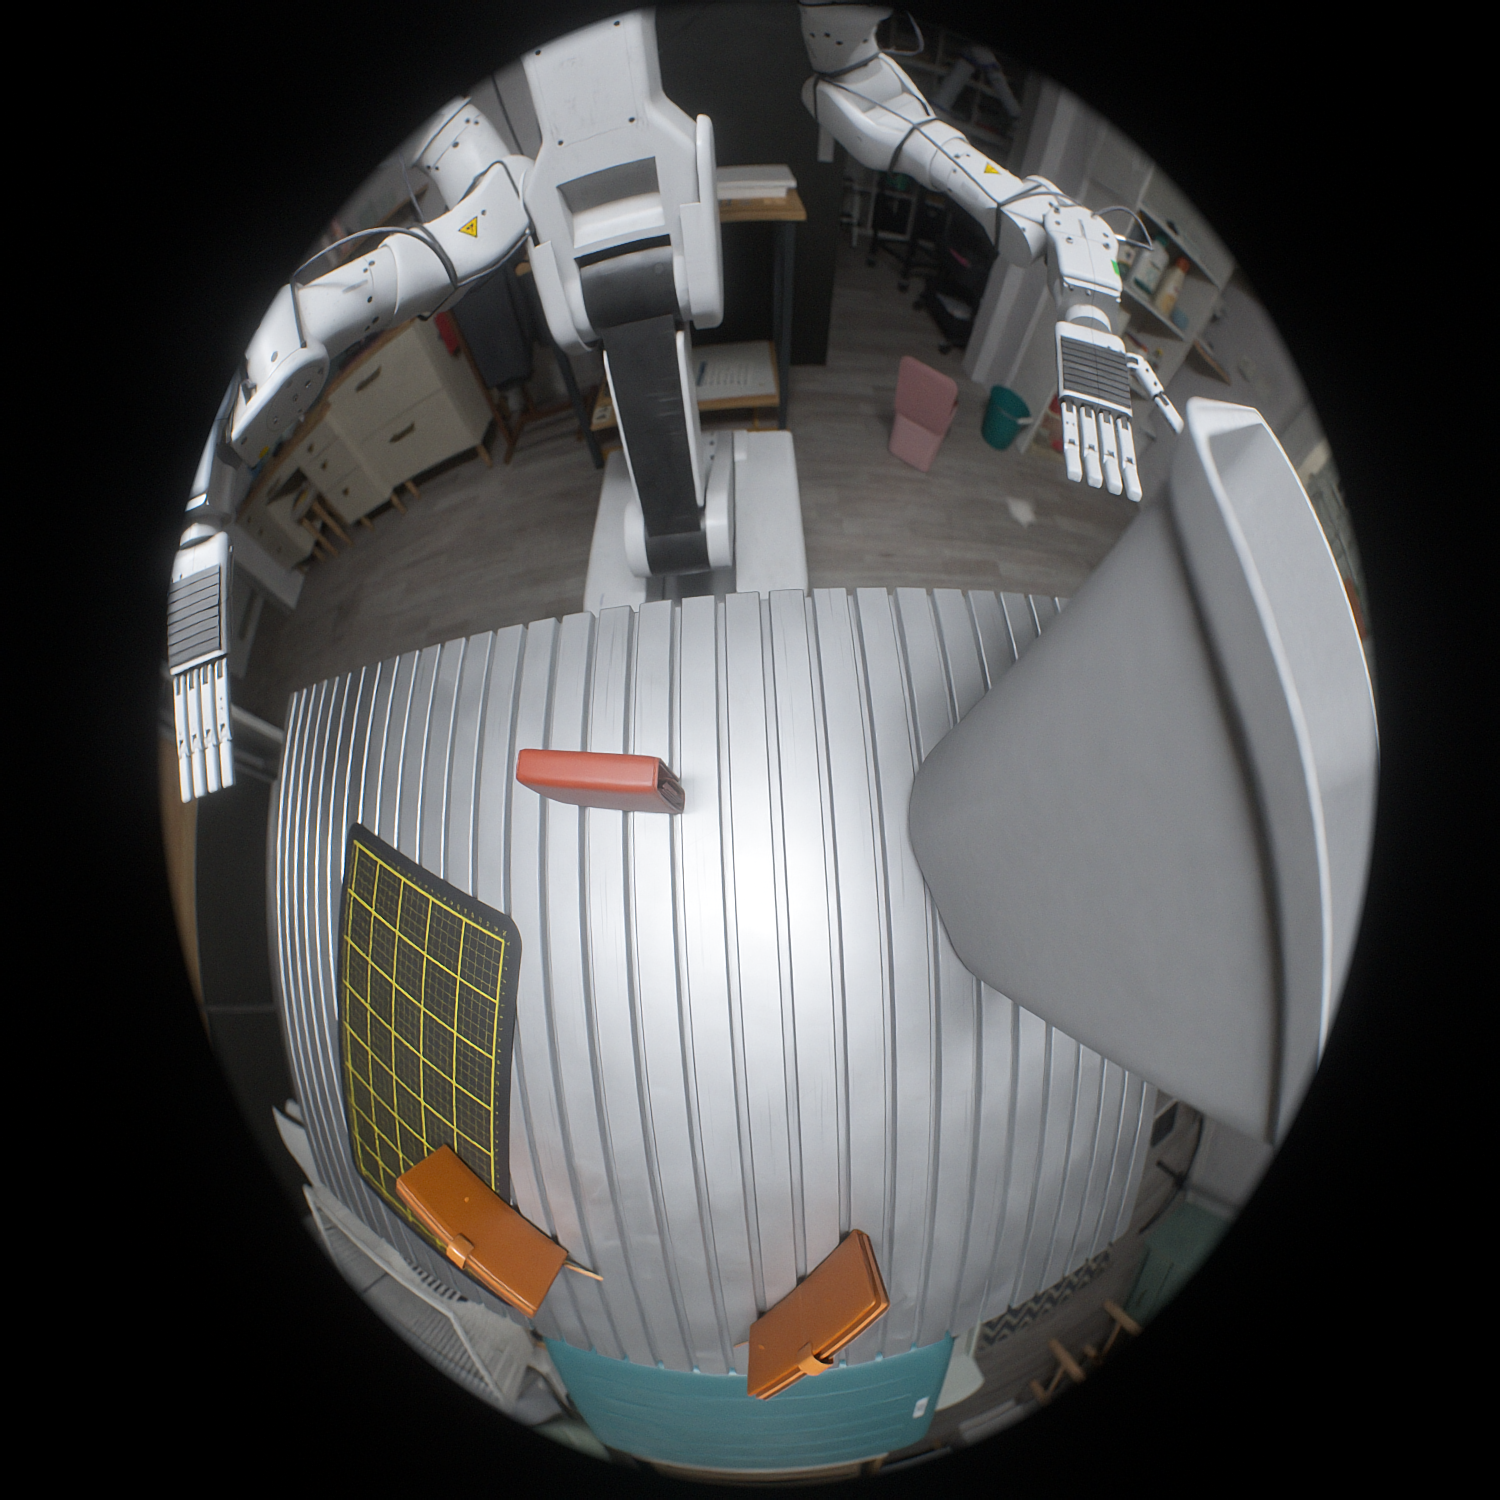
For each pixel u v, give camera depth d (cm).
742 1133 27.6
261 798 88.8
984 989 29.2
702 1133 26.6
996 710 16.5
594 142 16.3
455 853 31.2
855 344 162.9
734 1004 30.3
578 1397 17.7
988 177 20.0
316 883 29.3
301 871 29.3
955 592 37.3
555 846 31.7
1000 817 16.1
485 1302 17.8
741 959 30.0
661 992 29.3
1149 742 7.2
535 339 119.9
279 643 130.1
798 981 29.7
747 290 122.4
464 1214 17.9
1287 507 8.3
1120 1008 10.2
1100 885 10.4
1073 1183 23.2
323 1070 23.2
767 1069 28.0
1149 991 8.5
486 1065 26.6
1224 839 5.2
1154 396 20.7
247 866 73.9
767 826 32.3
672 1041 28.4
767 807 32.7
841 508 136.1
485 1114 25.3
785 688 34.9
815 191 84.9
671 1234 23.8
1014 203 20.1
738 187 66.4
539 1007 28.5
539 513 137.2
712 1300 21.7
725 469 77.2
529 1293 15.0
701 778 33.1
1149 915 8.2
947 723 34.3
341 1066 23.8
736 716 34.3
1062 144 40.3
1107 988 10.9
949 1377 45.1
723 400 126.0
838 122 22.8
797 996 29.4
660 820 32.4
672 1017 28.9
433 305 21.2
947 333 171.7
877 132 21.9
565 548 132.8
